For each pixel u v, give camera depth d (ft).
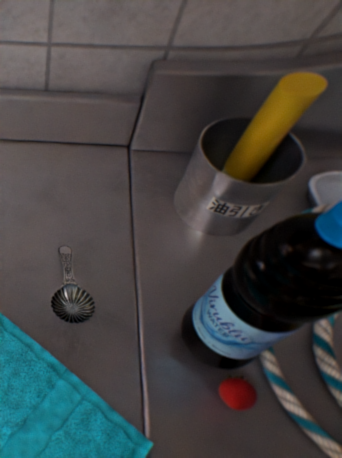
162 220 1.324
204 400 1.036
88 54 1.252
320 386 1.051
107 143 1.488
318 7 1.125
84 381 1.067
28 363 1.082
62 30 1.198
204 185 1.168
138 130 1.406
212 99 1.275
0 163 1.473
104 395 1.048
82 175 1.433
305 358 1.086
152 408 1.029
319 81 0.976
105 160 1.466
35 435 0.991
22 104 1.384
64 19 1.171
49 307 1.177
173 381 1.061
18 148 1.509
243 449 0.979
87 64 1.280
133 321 1.149
